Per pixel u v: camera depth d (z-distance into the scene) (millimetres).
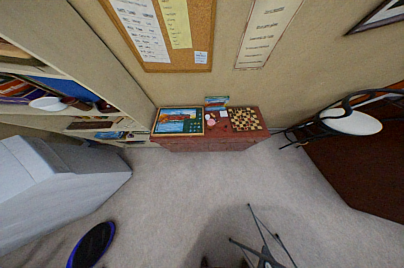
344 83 1001
